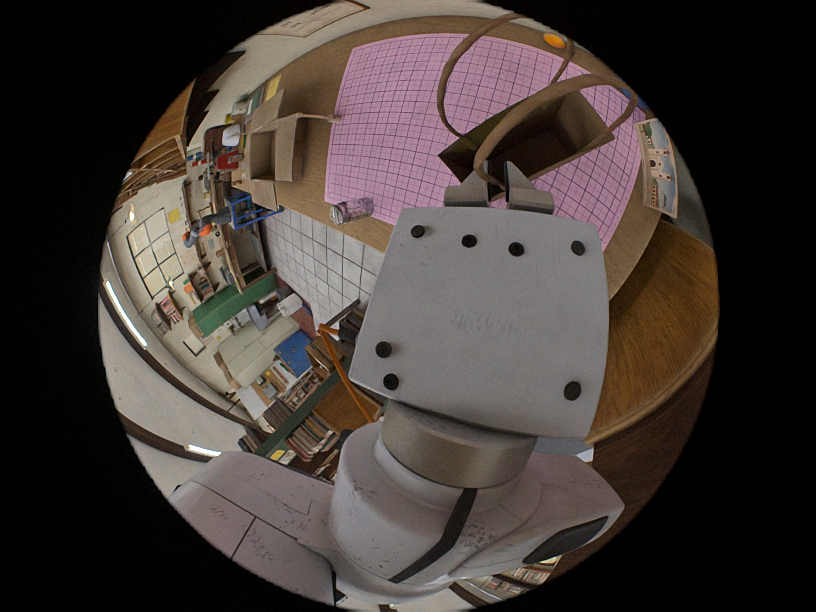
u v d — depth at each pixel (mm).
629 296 231
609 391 197
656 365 99
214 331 2533
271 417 1065
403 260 74
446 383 55
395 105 211
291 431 1012
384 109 222
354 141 288
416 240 75
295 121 225
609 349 252
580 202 170
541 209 62
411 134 239
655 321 130
